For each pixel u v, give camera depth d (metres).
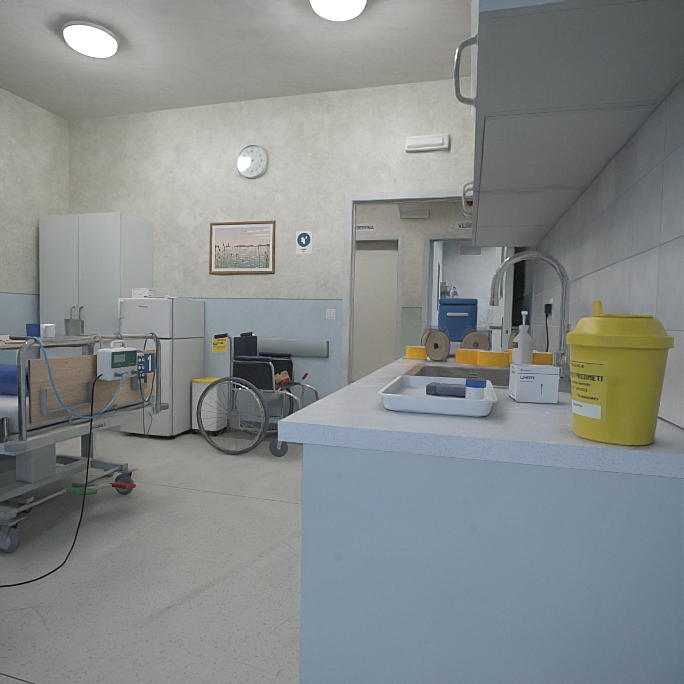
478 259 10.534
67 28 3.123
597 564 0.605
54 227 4.287
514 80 0.782
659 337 0.586
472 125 3.730
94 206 4.700
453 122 3.766
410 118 3.853
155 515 2.485
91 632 1.546
